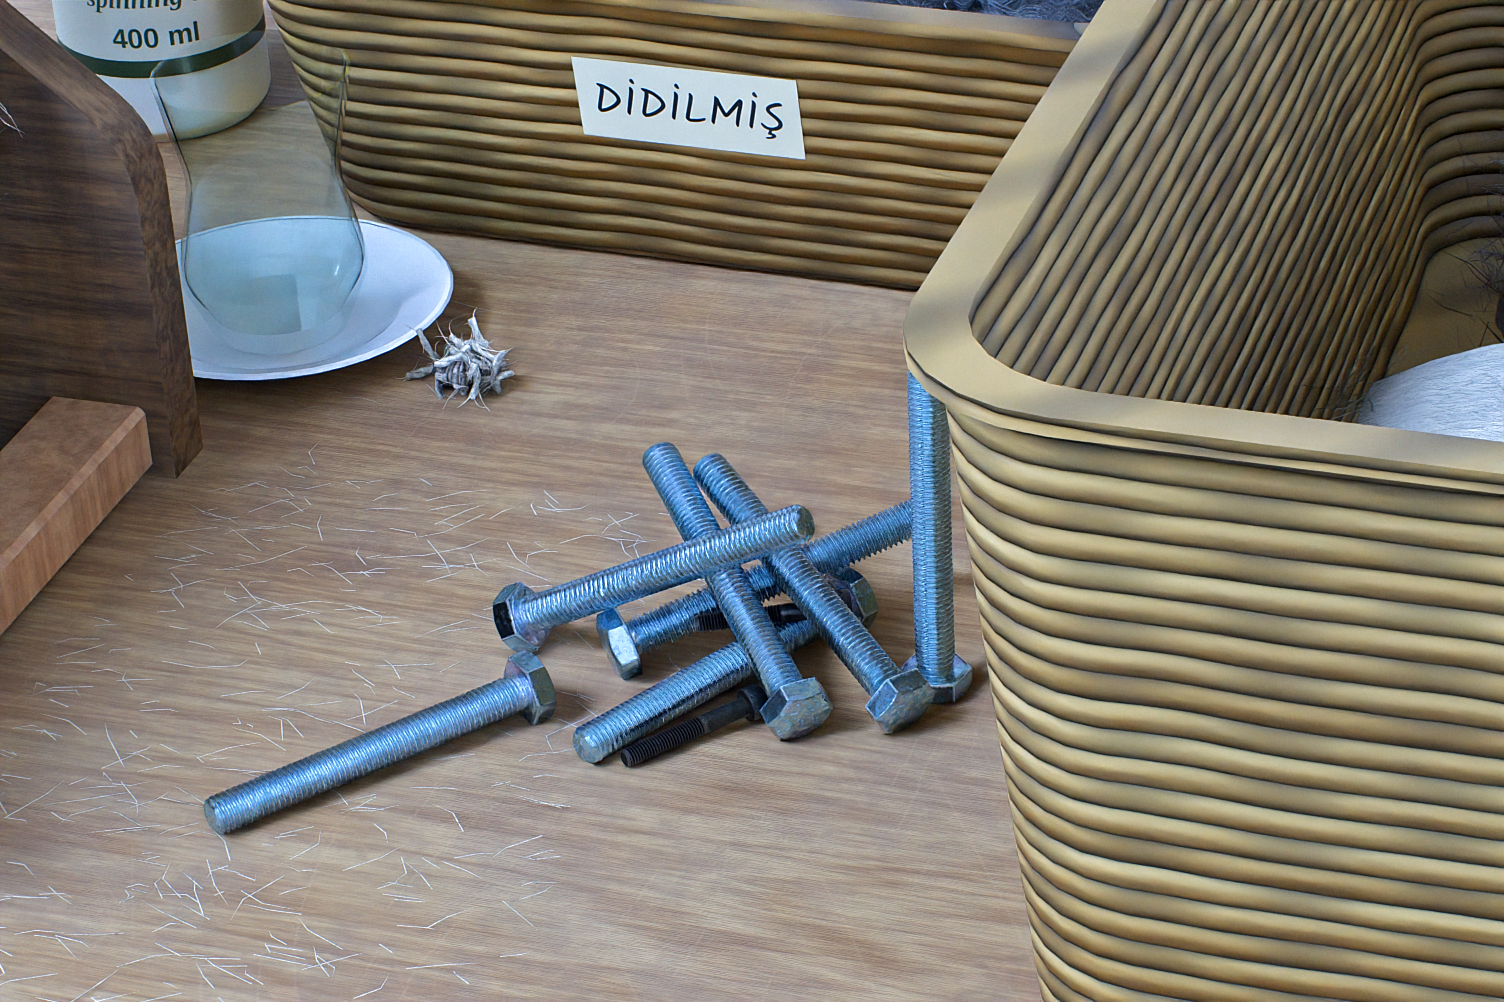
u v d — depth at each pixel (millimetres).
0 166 1049
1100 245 801
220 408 1118
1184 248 867
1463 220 1147
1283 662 708
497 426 1102
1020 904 896
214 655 1004
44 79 1032
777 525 952
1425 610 690
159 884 918
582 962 885
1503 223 1148
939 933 888
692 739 957
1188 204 869
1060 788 746
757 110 1130
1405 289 1111
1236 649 709
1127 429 682
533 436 1096
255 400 1122
